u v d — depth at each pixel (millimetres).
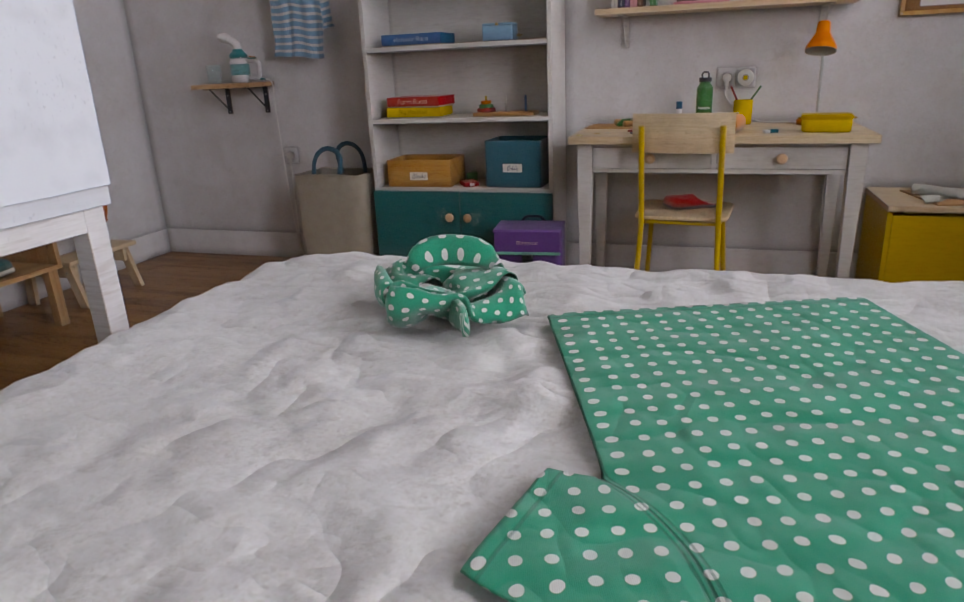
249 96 3481
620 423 665
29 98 992
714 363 784
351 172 3391
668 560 479
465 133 3160
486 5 2949
